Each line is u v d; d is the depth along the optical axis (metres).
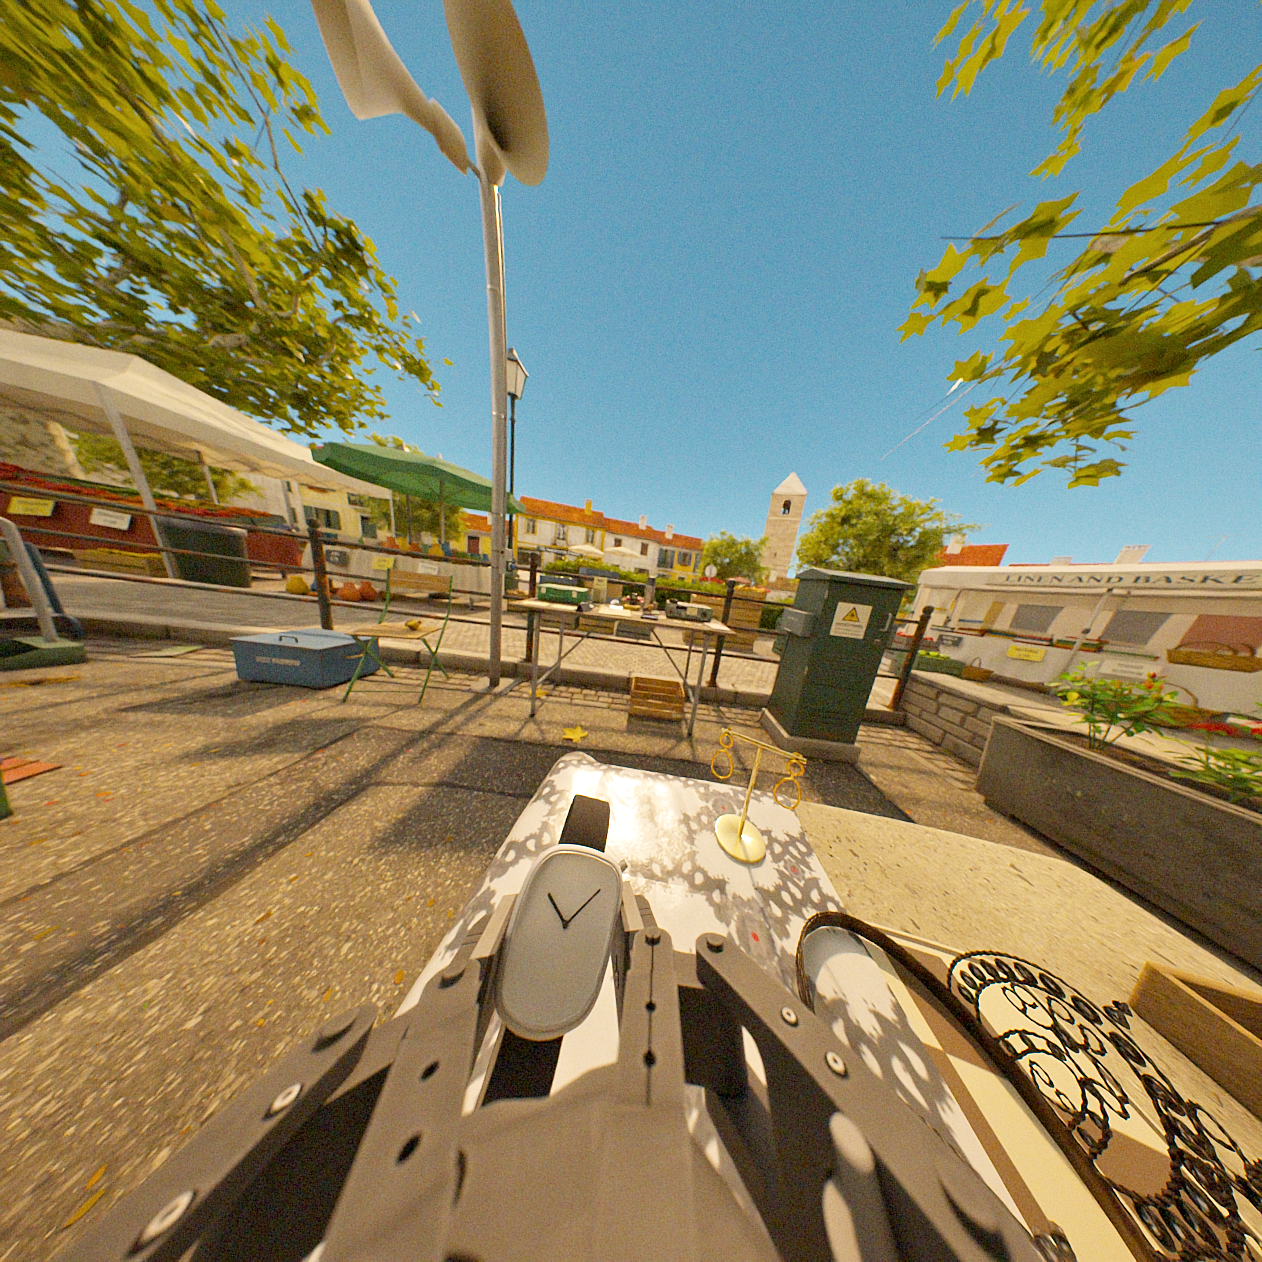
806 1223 0.058
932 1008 0.232
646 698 1.985
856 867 0.324
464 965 0.078
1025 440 2.259
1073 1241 0.179
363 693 1.856
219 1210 0.053
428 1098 0.051
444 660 2.409
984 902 0.318
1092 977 0.281
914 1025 0.222
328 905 0.827
